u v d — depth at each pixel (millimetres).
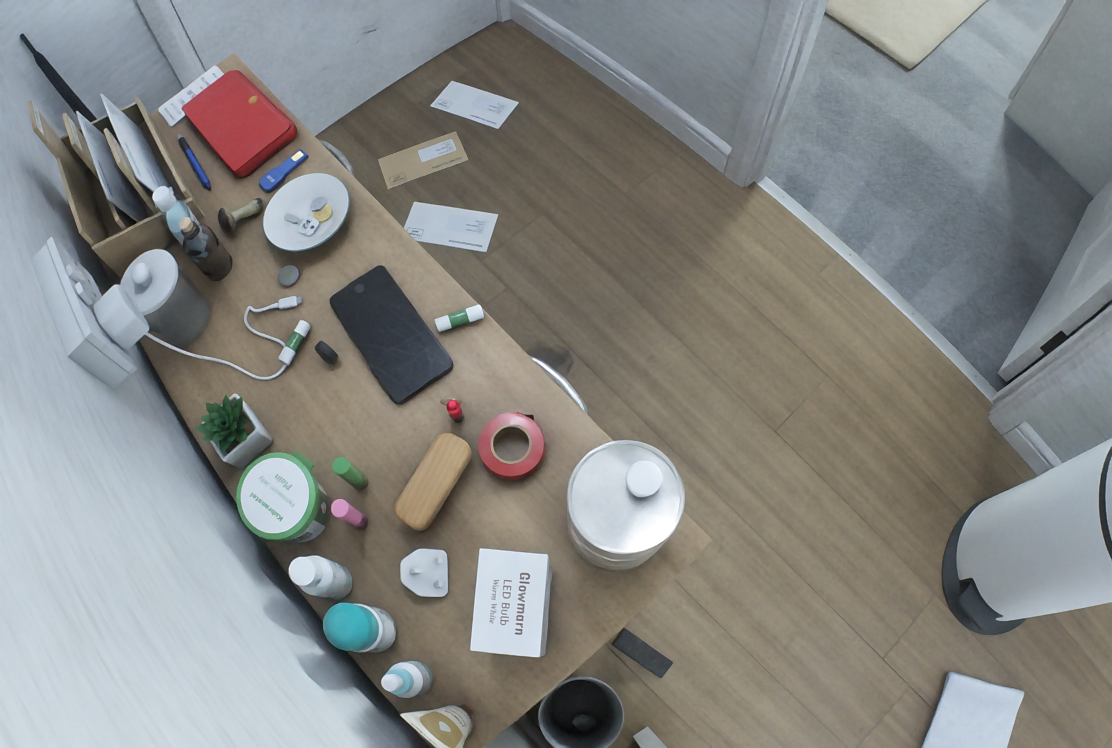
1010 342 1622
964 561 1369
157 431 627
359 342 721
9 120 702
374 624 560
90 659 248
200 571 477
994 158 1850
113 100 1218
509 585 525
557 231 1712
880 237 1724
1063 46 1549
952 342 1619
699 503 1478
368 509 668
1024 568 1136
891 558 1430
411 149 1804
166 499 519
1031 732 1259
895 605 1391
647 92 1779
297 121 846
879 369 1590
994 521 1282
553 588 644
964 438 1529
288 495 603
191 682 329
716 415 1548
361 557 651
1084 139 1708
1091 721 1251
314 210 778
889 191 1781
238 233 783
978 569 1307
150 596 362
